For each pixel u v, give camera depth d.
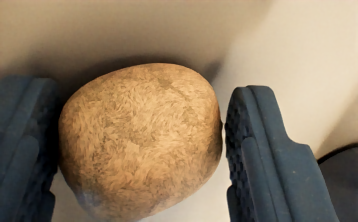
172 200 0.092
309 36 0.131
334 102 0.159
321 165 0.174
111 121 0.079
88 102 0.081
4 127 0.068
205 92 0.094
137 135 0.079
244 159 0.078
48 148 0.085
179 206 0.152
